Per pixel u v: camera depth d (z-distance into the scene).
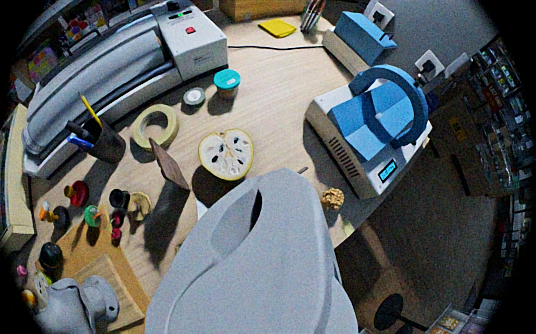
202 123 0.363
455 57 0.264
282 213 0.064
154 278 0.264
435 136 1.549
